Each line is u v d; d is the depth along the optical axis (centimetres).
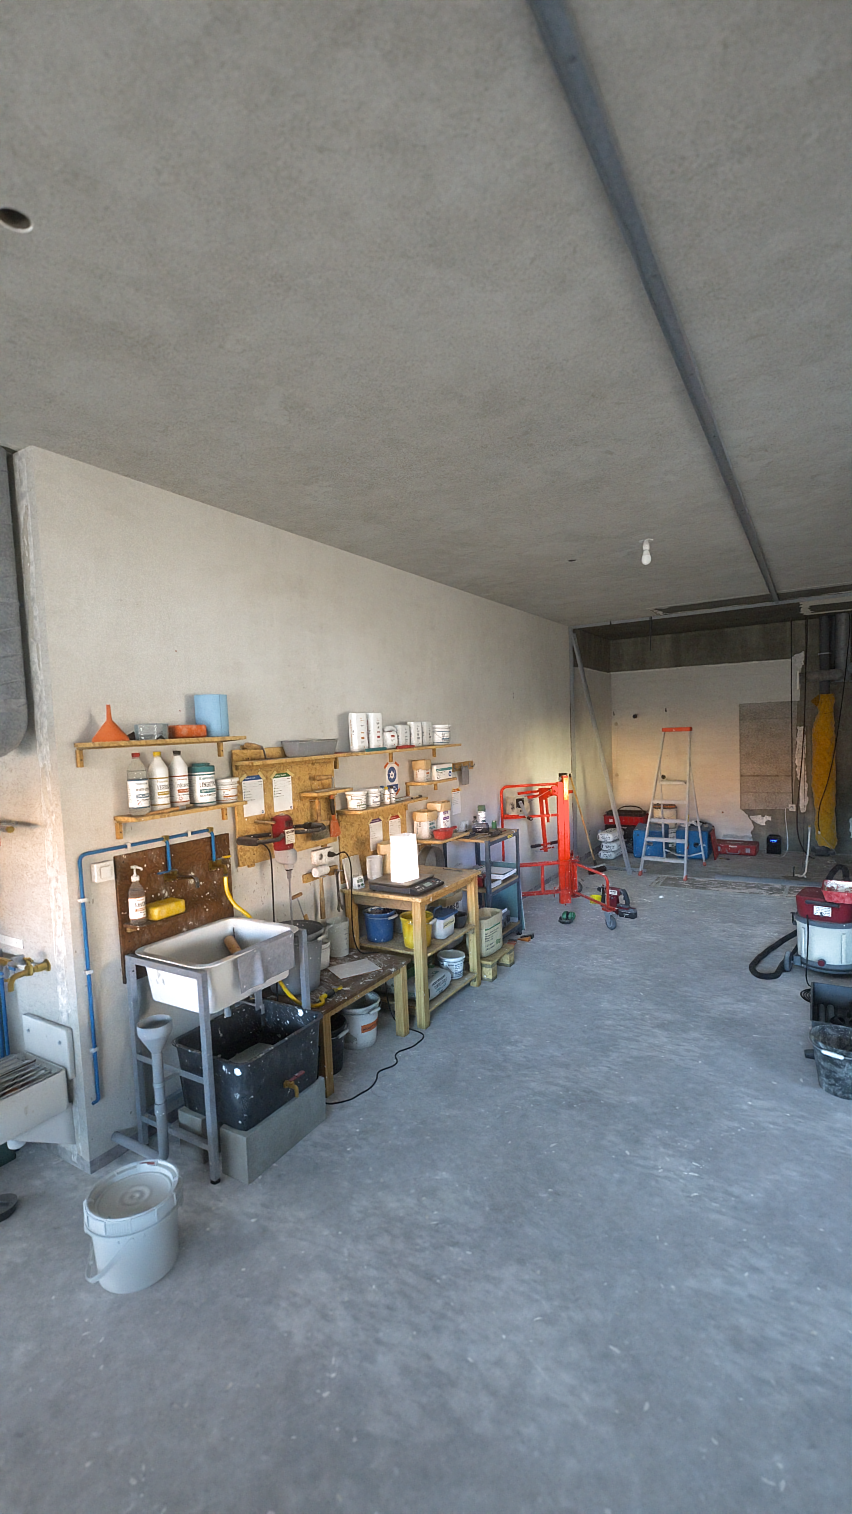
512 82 116.1
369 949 411.3
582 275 167.1
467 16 105.0
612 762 952.6
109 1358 189.3
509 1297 204.0
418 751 490.5
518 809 602.8
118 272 159.1
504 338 193.0
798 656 819.4
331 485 302.7
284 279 164.0
